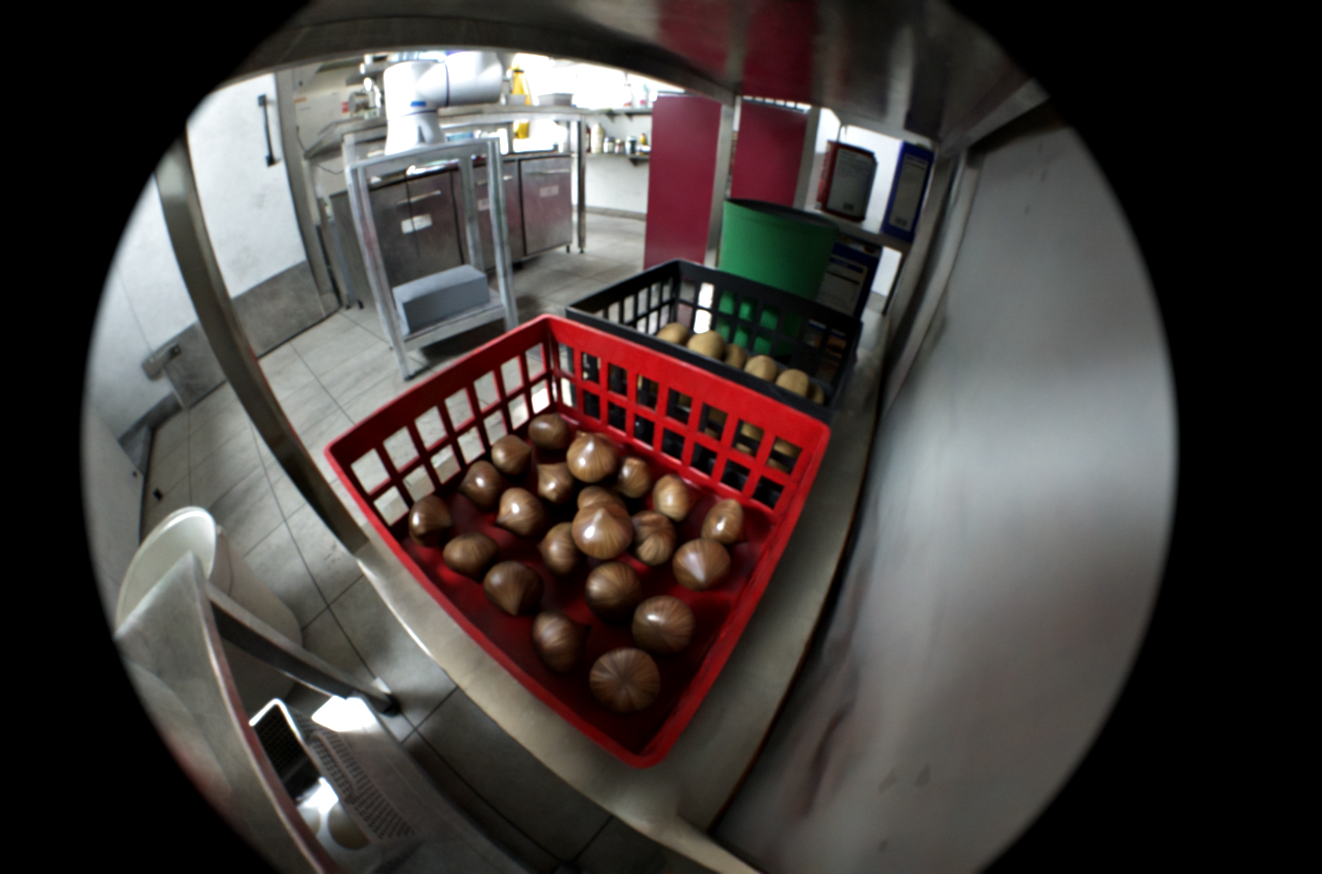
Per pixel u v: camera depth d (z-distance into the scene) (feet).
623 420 2.152
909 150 2.142
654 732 1.074
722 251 2.727
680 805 0.920
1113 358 0.299
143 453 2.430
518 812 1.297
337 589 2.052
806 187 2.858
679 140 3.988
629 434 2.000
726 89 2.264
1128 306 0.247
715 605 1.461
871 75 1.023
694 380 1.548
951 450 1.069
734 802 1.108
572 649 1.133
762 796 0.944
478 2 0.643
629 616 1.421
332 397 3.572
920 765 0.420
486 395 3.612
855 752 0.666
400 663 1.788
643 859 1.155
